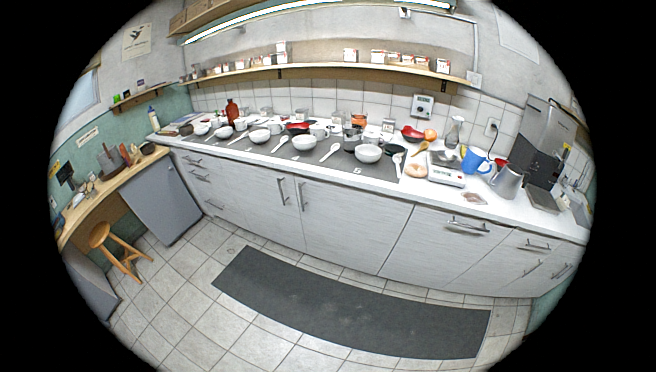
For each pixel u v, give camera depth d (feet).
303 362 2.246
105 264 3.060
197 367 1.646
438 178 1.989
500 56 1.565
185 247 4.464
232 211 4.286
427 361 1.926
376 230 2.636
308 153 2.639
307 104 3.800
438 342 2.280
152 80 3.505
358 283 3.799
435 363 1.814
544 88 1.356
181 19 2.290
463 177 1.960
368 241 2.884
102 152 2.600
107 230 2.595
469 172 2.150
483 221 1.776
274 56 2.877
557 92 1.153
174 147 3.714
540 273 1.645
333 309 3.296
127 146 3.661
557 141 1.267
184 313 2.857
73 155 1.942
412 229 2.340
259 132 3.018
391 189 1.999
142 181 3.244
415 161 2.446
